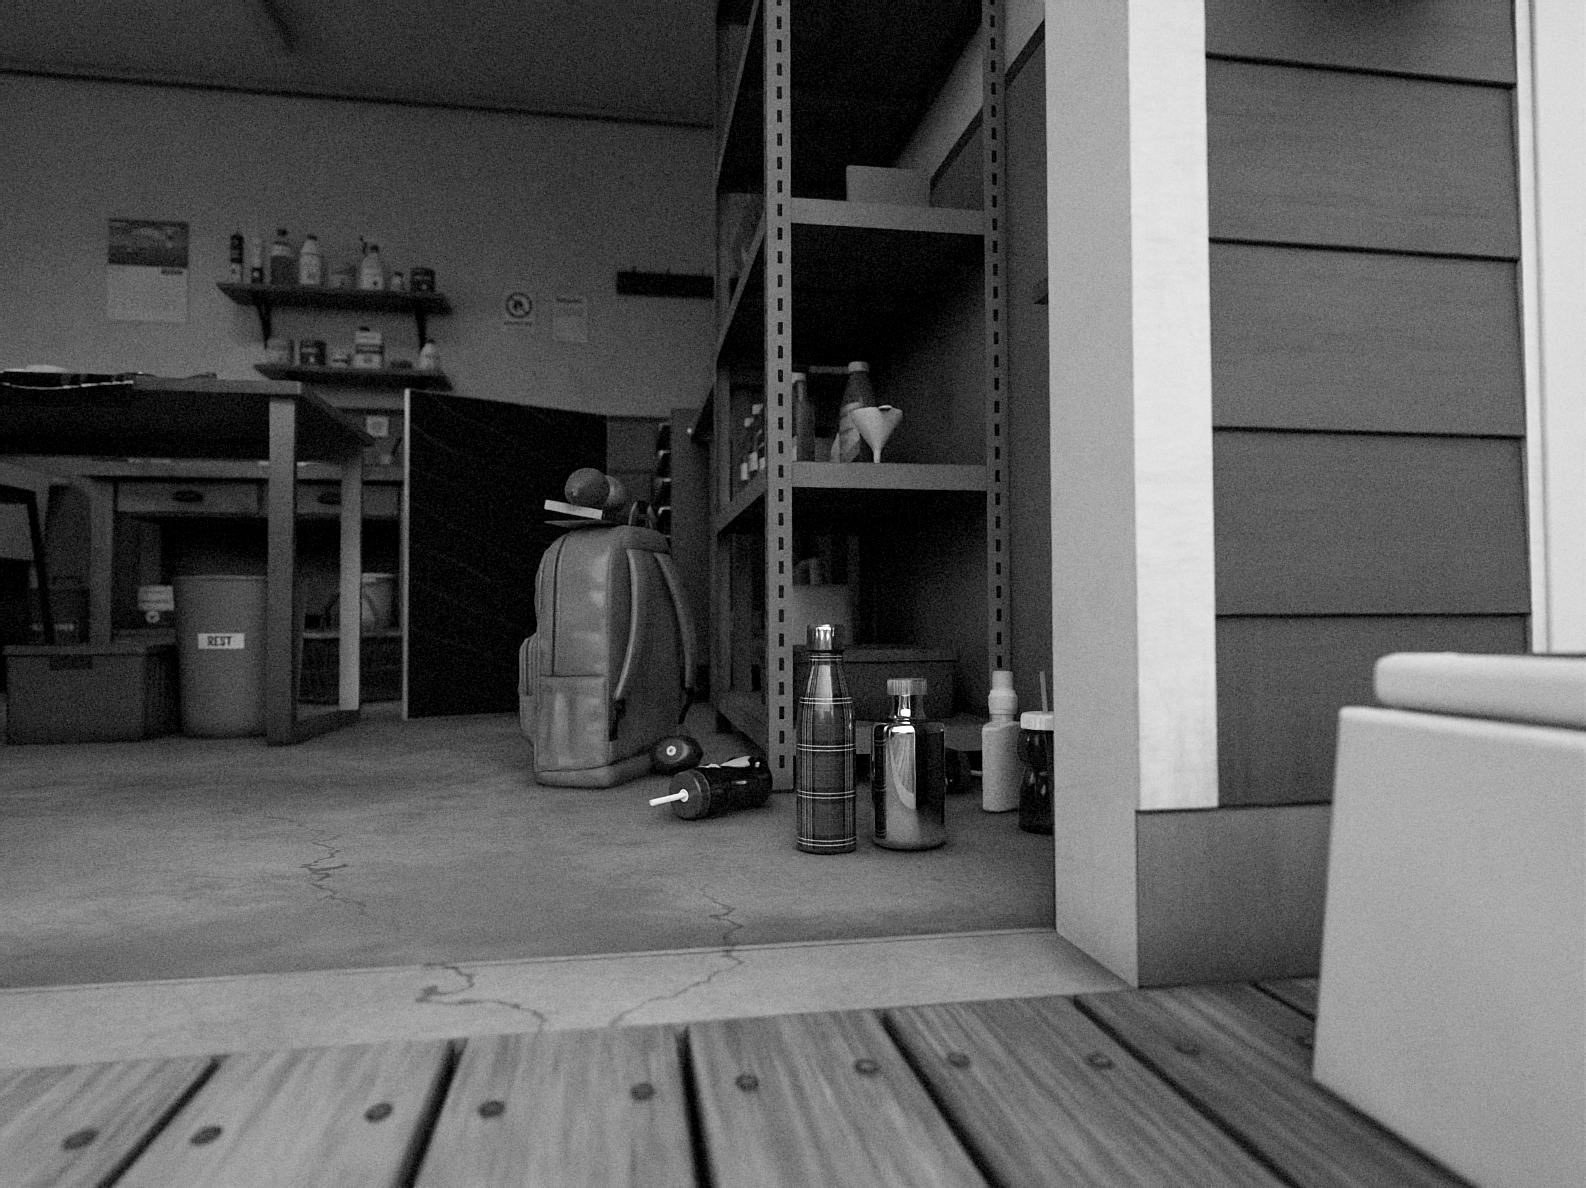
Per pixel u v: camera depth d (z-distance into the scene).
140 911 0.954
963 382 1.897
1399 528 0.791
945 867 1.112
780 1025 0.682
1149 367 0.756
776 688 1.596
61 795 1.600
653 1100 0.576
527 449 3.016
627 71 4.221
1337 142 0.793
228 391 2.208
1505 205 0.816
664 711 1.864
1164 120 0.764
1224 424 0.766
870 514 2.356
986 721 1.705
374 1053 0.640
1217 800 0.754
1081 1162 0.509
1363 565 0.783
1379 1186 0.484
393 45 4.022
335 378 4.204
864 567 2.550
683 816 1.374
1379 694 0.566
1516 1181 0.455
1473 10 0.817
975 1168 0.508
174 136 4.222
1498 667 0.491
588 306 4.493
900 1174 0.498
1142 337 0.756
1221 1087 0.587
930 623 2.095
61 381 2.141
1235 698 0.763
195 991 0.749
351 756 2.053
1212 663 0.757
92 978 0.773
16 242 4.108
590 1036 0.666
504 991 0.747
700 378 4.568
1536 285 0.816
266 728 2.233
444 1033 0.671
